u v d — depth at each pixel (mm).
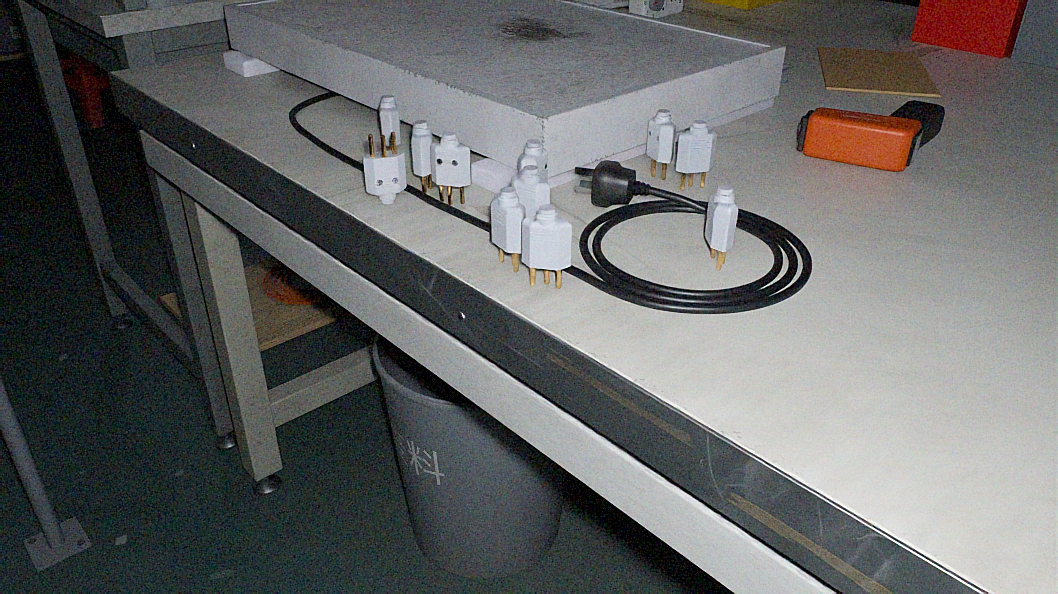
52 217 2359
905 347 532
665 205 702
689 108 817
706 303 570
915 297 585
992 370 510
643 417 500
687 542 534
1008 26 1117
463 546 1224
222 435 1495
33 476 1239
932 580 384
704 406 479
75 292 2000
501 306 575
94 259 1761
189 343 1418
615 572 1277
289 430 1563
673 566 1287
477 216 698
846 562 420
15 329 1859
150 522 1363
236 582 1259
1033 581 372
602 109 730
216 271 1186
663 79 785
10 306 1944
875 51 1148
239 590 1246
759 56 866
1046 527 400
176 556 1302
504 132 729
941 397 487
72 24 1302
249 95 983
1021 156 820
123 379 1700
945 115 927
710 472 472
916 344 535
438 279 625
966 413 474
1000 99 978
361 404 1631
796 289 585
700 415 472
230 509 1388
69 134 1632
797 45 1194
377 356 1145
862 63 1094
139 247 2202
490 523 1190
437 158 692
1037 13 1086
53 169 2667
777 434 458
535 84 779
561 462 613
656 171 784
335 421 1586
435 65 834
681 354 524
